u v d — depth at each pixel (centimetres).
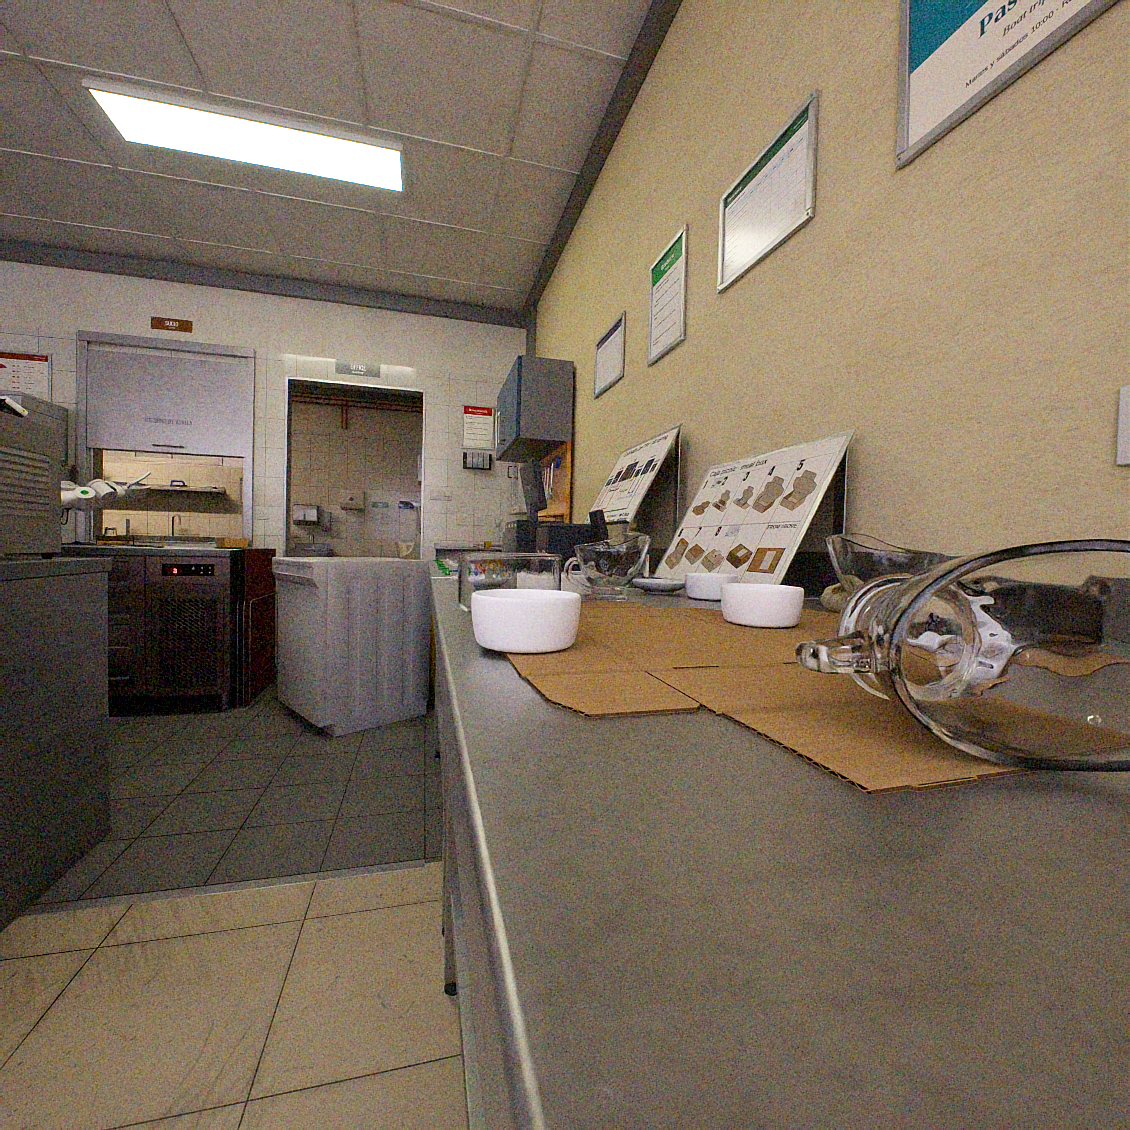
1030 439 61.8
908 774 17.1
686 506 145.0
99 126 215.6
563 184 247.7
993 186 66.1
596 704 24.1
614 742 19.9
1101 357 55.1
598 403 221.5
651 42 164.5
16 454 132.9
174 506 555.1
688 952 9.6
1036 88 61.1
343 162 232.4
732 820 14.3
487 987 9.6
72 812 145.9
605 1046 7.7
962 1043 7.8
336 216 276.2
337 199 262.2
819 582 90.7
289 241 300.4
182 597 272.4
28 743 129.0
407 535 621.7
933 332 74.2
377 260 319.4
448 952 108.1
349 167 235.5
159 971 111.8
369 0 163.3
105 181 250.1
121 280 321.2
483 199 260.1
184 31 173.9
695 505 121.1
